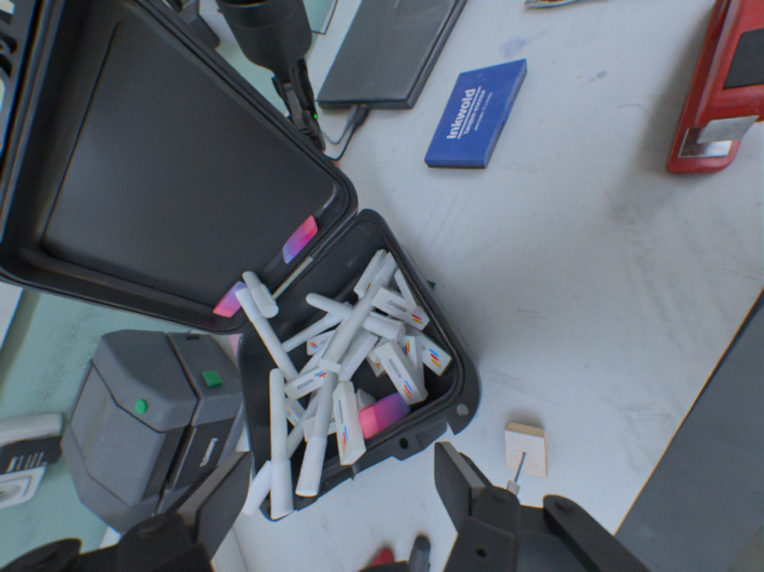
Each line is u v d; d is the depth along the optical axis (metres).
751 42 0.126
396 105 0.343
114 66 0.162
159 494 0.348
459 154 0.261
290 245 0.269
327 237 0.264
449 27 0.318
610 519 0.159
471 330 0.232
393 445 0.178
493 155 0.256
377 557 0.225
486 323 0.226
